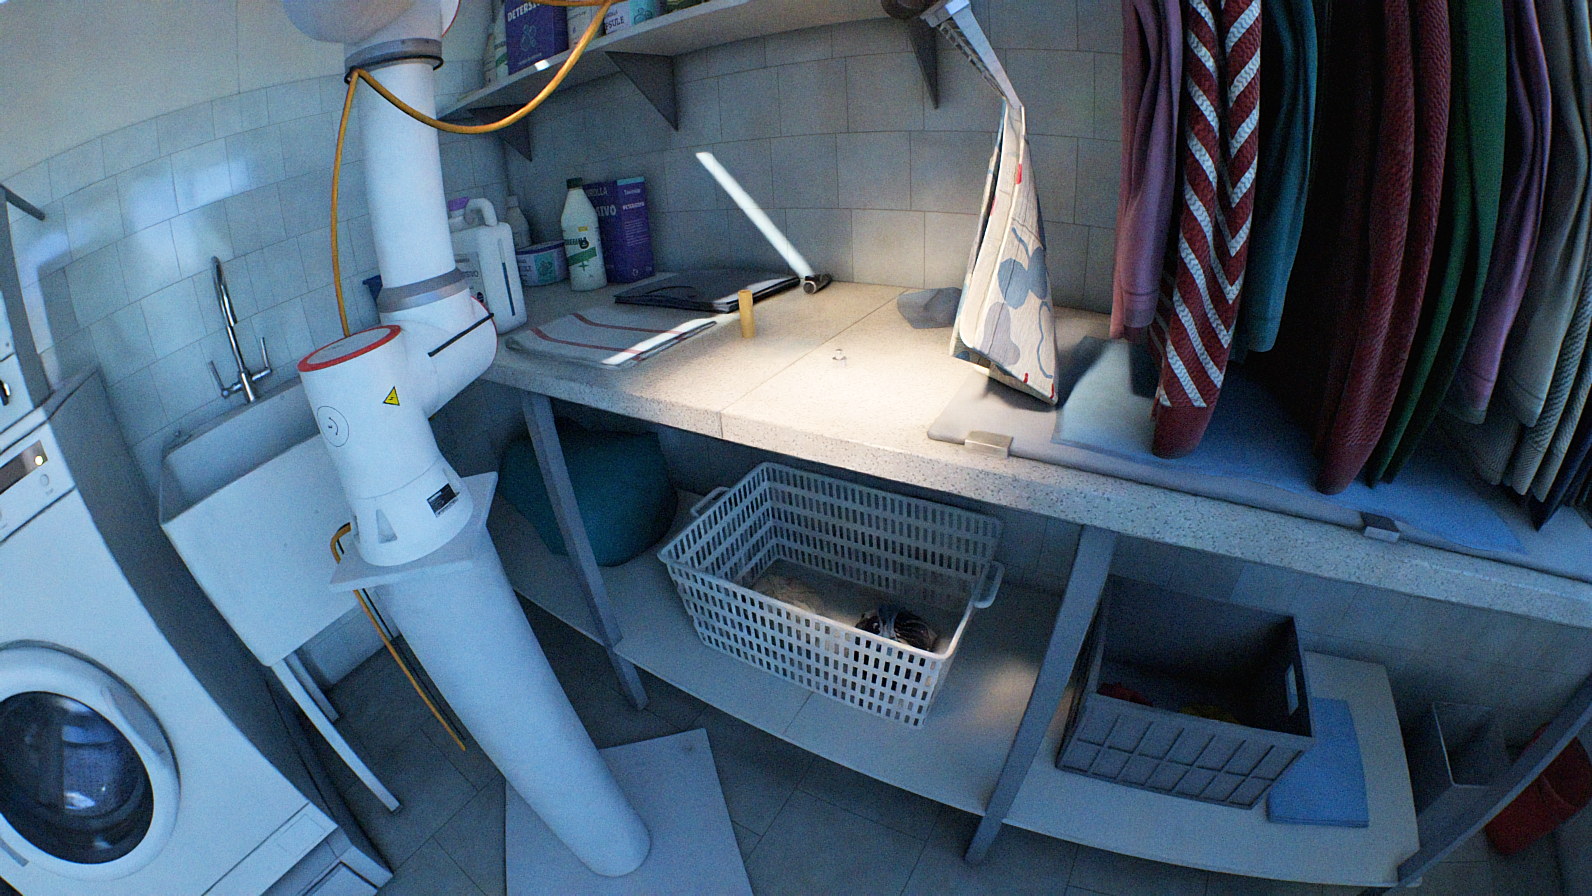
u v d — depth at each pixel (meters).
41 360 0.397
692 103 1.098
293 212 0.938
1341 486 0.371
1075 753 0.789
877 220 1.035
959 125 0.879
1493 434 0.303
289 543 0.688
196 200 0.694
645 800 1.012
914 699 0.871
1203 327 0.397
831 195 1.056
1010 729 0.909
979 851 0.839
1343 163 0.360
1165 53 0.310
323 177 0.983
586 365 0.767
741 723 1.215
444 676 0.537
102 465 0.437
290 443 0.975
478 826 0.912
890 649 1.017
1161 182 0.361
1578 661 0.434
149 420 0.688
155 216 0.608
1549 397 0.216
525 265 1.342
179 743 0.426
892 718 0.940
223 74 0.642
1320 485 0.383
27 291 0.333
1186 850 0.627
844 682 1.038
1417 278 0.267
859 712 0.975
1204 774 0.677
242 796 0.516
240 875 0.463
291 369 1.030
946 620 1.167
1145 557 1.052
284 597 0.682
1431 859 0.359
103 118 0.400
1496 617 0.604
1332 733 0.701
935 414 0.577
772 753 1.141
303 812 0.627
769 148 1.069
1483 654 0.638
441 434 1.488
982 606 0.861
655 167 1.220
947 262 1.007
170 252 0.668
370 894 0.680
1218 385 0.406
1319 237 0.428
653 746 1.138
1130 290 0.406
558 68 0.978
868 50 0.884
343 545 0.790
